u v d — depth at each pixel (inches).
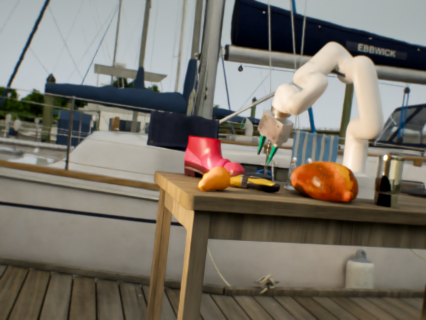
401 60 225.46
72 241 131.71
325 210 47.25
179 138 133.68
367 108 55.97
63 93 400.24
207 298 110.05
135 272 132.58
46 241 132.12
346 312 111.60
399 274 143.56
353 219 48.32
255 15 200.10
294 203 46.17
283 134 61.22
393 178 51.83
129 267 132.17
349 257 138.44
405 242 52.44
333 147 139.10
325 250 136.88
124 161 152.18
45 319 87.94
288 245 135.19
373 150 191.30
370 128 56.38
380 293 127.30
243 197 45.34
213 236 45.61
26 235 132.19
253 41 201.97
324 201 50.48
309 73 58.36
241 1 199.38
